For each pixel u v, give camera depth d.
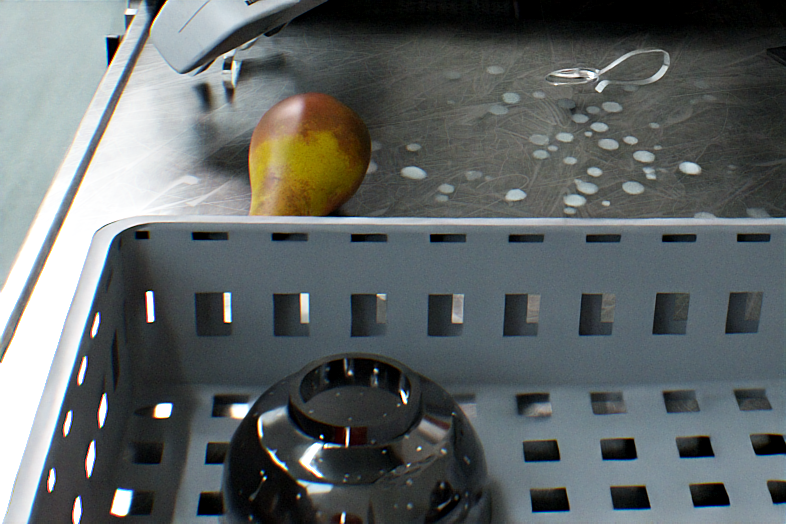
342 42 1.135
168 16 0.957
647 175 0.973
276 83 1.055
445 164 0.963
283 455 0.585
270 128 0.855
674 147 1.015
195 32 0.952
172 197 0.889
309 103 0.865
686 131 1.041
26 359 0.721
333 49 1.121
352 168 0.863
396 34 1.159
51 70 3.075
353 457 0.585
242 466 0.594
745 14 1.791
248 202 0.893
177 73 1.056
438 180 0.942
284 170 0.841
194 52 0.956
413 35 1.160
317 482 0.576
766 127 1.058
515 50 1.149
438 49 1.138
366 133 0.881
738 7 1.811
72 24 3.313
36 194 2.587
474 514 0.609
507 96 1.067
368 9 1.703
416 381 0.619
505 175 0.956
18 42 3.193
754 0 1.781
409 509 0.582
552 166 0.974
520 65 1.123
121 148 0.941
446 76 1.090
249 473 0.589
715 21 1.761
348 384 0.624
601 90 1.087
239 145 0.961
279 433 0.595
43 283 0.787
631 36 1.196
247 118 0.999
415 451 0.594
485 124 1.023
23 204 2.550
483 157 0.977
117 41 1.273
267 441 0.592
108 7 3.425
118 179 0.903
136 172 0.914
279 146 0.847
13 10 3.358
